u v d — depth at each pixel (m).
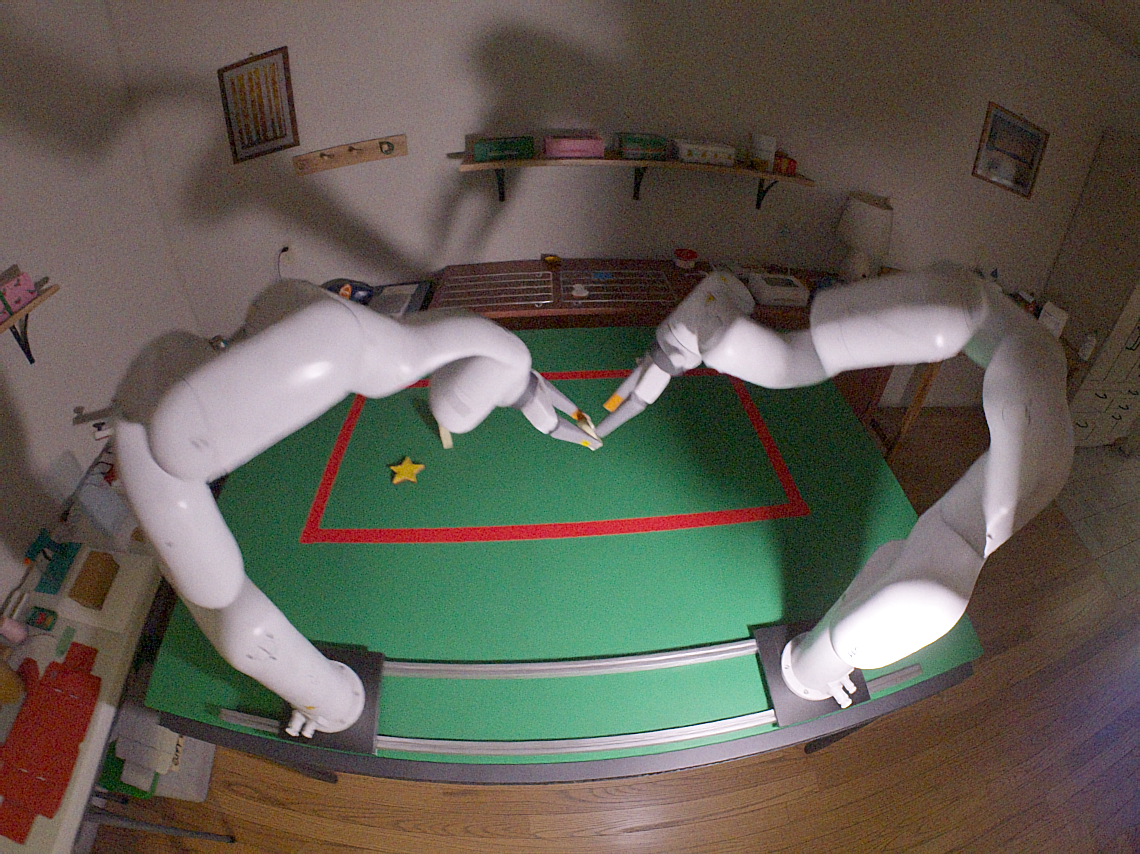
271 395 0.290
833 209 1.800
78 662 0.653
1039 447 0.251
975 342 0.374
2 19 0.470
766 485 1.006
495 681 0.693
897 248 1.919
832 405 1.219
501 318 1.611
